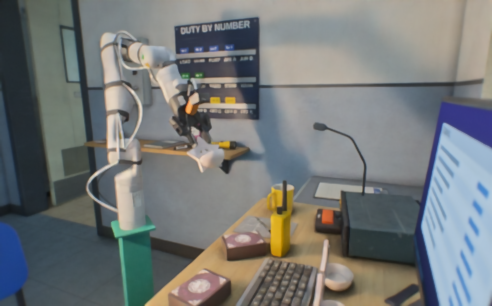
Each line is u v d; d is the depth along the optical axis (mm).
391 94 1422
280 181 1734
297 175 1686
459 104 416
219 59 1730
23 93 2737
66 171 3186
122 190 1053
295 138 1651
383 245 747
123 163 1027
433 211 468
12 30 2618
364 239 757
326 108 1554
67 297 1720
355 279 693
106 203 2366
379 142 1482
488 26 953
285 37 1573
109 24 2025
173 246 2163
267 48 1622
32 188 2872
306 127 1615
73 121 3224
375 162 1507
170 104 885
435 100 1355
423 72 1355
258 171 1779
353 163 1551
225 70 1728
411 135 1420
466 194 317
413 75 1373
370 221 791
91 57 2146
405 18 1345
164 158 2047
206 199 1969
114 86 1065
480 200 274
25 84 2747
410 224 772
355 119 1507
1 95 2656
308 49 1537
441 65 1323
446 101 511
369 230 750
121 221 1083
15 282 780
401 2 1340
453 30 1283
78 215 2877
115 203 2325
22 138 2757
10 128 2685
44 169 3337
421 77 1362
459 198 340
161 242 2204
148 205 2188
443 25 1294
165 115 1977
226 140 1827
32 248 2266
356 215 830
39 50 2840
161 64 936
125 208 1065
